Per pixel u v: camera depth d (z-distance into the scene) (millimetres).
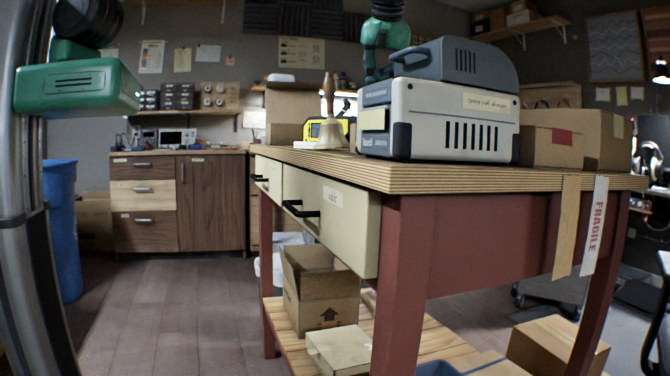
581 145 473
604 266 580
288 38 3165
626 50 2027
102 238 2610
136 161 2384
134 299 1876
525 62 3228
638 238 2117
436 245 423
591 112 510
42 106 453
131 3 2663
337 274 1084
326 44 3281
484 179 383
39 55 523
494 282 465
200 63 2967
